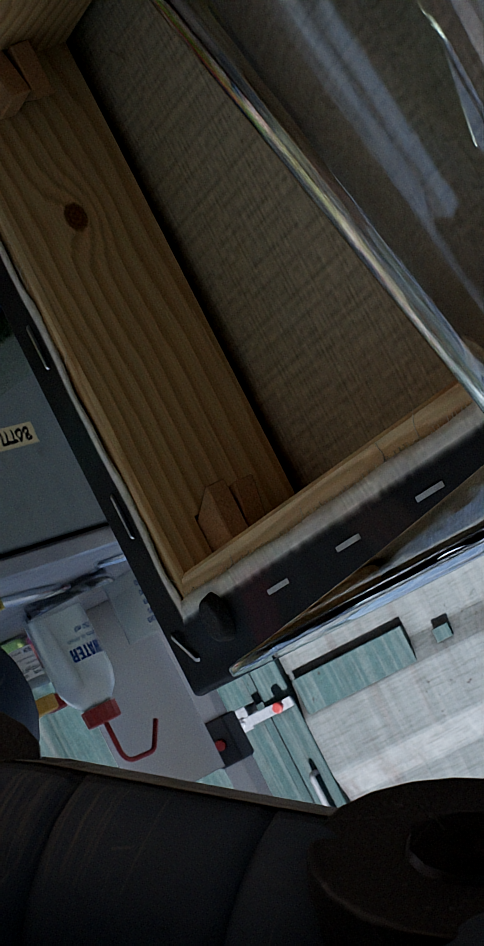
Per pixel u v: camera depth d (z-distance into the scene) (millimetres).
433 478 366
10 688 179
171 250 486
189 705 2780
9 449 2094
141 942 125
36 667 2610
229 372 483
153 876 126
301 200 439
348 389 452
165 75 466
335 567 407
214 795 131
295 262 451
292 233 447
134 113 485
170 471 474
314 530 408
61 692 2398
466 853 124
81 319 476
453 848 124
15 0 450
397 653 6631
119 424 473
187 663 482
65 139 485
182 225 486
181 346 481
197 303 485
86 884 127
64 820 129
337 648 6720
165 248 486
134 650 2759
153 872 126
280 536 420
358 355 444
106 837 128
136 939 125
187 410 478
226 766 3183
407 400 435
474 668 6557
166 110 472
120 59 480
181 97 464
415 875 122
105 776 133
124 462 471
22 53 475
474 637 6552
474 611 6573
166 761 2742
